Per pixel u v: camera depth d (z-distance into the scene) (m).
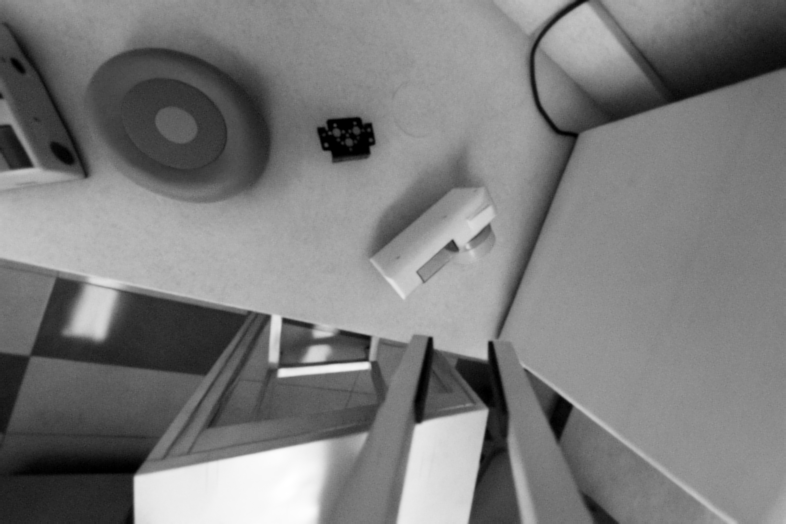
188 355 1.017
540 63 0.342
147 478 0.260
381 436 0.055
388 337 0.328
